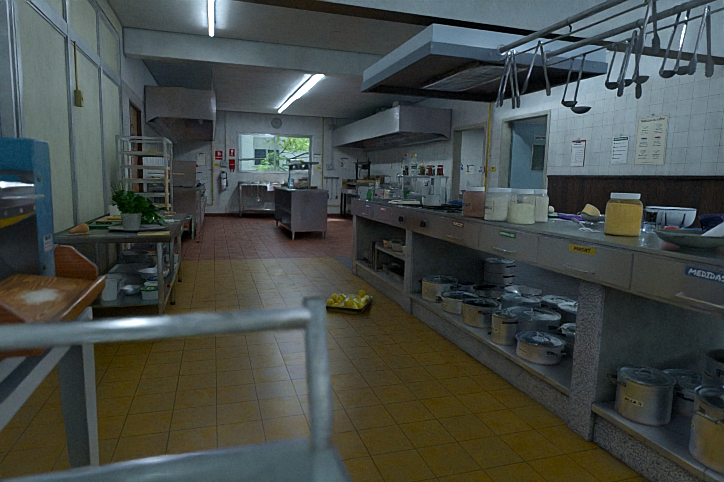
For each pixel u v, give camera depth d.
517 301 3.162
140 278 3.856
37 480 0.436
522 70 3.440
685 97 4.438
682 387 1.880
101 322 0.468
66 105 3.413
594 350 2.012
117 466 0.456
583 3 3.402
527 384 2.489
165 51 5.630
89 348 1.388
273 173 12.945
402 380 2.638
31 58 2.762
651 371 1.912
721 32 3.821
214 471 0.456
